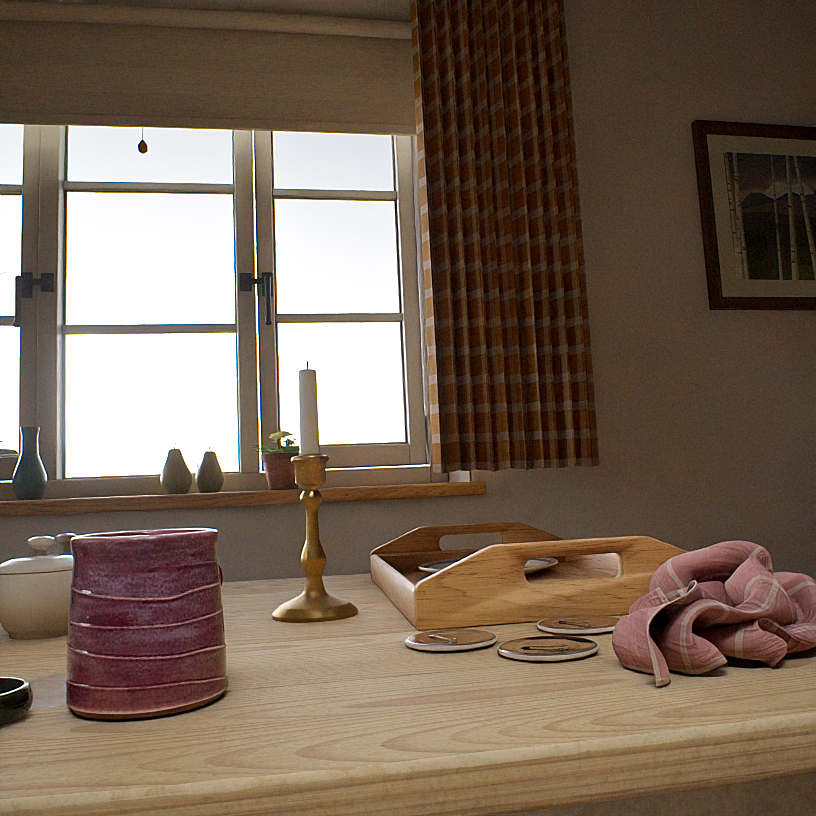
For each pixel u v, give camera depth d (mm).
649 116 1834
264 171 1878
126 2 1751
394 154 1969
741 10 1918
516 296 1640
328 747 373
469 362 1576
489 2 1676
